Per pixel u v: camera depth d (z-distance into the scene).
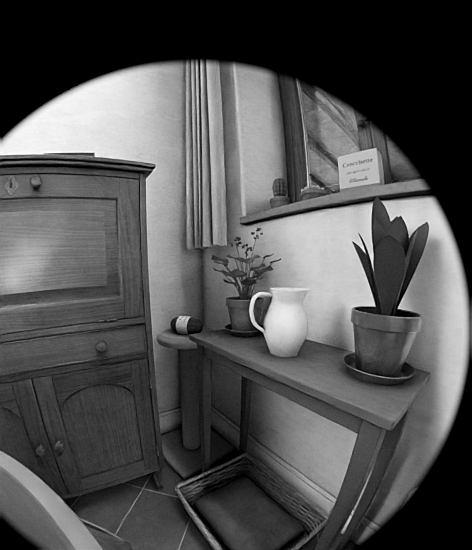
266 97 0.912
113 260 0.696
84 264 0.652
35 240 0.571
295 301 0.558
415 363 0.491
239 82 0.825
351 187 0.697
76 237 0.626
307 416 0.821
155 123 1.016
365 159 0.627
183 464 1.086
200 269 1.315
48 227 0.581
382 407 0.334
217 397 1.364
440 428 0.431
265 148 0.966
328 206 0.639
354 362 0.519
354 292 0.622
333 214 0.633
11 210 0.522
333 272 0.671
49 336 0.637
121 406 0.798
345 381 0.440
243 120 0.879
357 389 0.403
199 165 0.966
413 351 0.494
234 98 0.860
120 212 0.671
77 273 0.647
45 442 0.674
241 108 0.861
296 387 0.464
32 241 0.568
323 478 0.766
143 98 0.950
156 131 1.030
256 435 1.093
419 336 0.478
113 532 0.735
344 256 0.631
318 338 0.751
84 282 0.662
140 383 0.811
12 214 0.525
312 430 0.804
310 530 0.711
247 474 1.011
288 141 0.997
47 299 0.623
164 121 1.035
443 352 0.428
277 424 0.962
